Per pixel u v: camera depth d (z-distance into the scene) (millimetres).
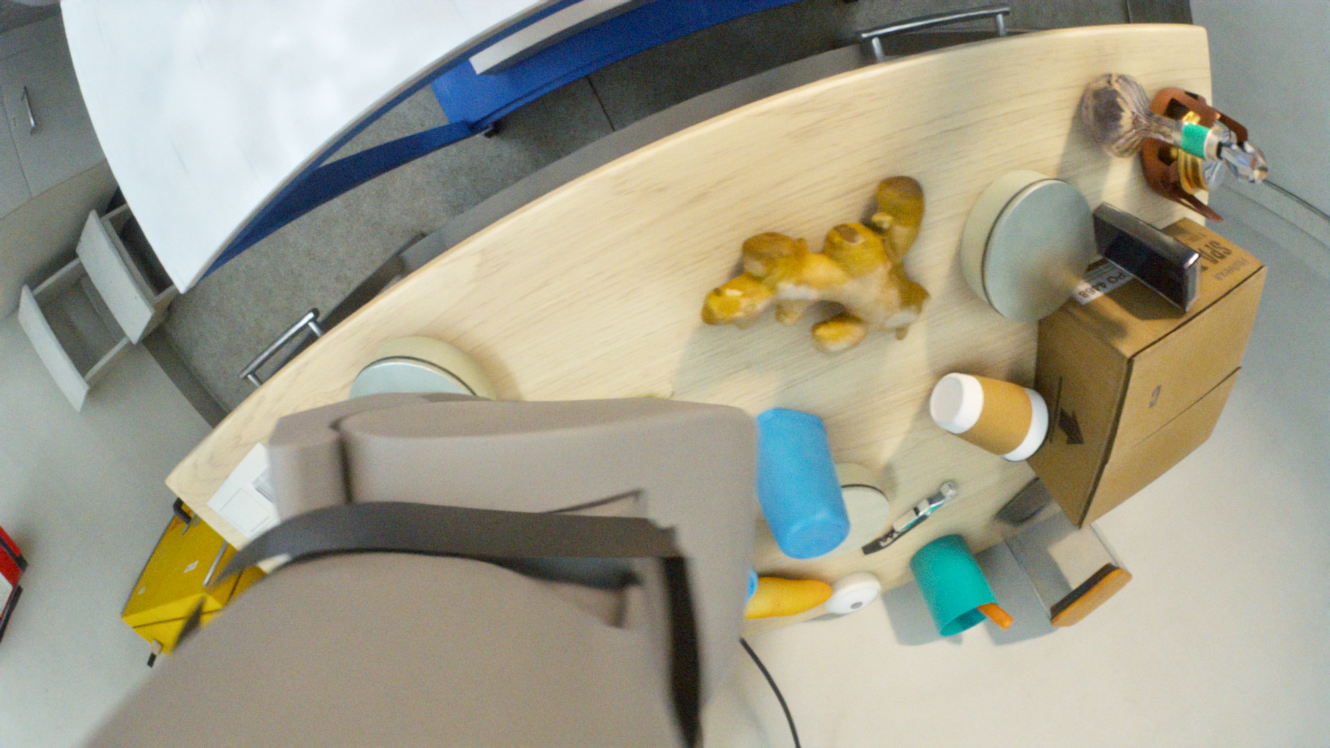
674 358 316
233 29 128
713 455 96
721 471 100
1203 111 157
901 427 377
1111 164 240
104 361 686
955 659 473
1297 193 402
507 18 165
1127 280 259
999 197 242
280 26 138
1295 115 303
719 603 105
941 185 254
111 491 716
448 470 58
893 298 263
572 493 68
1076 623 394
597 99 910
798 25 833
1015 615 473
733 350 316
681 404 98
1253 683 201
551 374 314
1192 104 166
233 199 186
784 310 276
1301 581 216
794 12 815
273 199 213
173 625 482
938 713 434
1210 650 277
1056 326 296
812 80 783
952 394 324
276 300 1071
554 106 908
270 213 280
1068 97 213
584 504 69
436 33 163
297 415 70
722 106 808
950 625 473
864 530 406
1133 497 482
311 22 143
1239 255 202
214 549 483
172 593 454
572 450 67
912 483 426
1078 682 368
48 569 404
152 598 495
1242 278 191
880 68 213
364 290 777
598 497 71
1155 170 221
